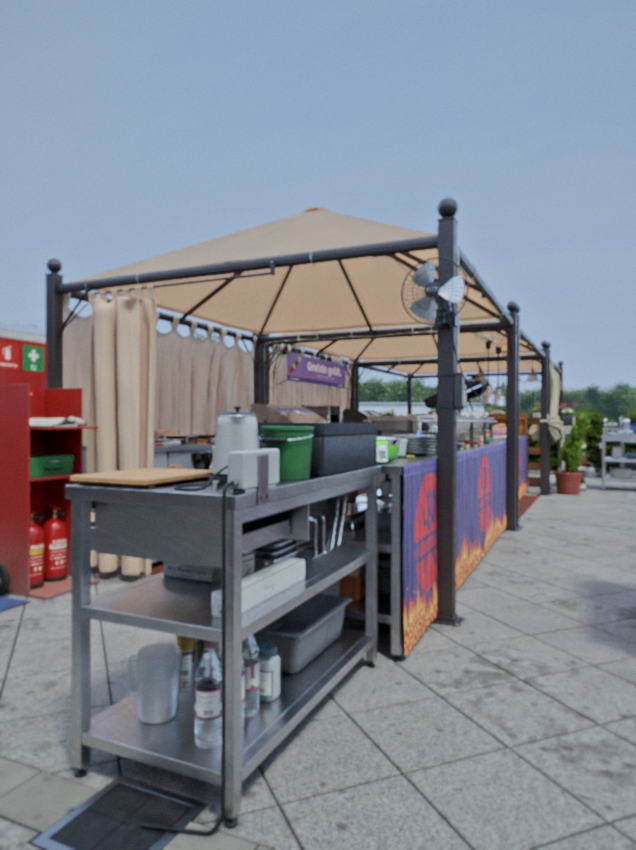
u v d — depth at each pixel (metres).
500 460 5.561
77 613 1.794
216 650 2.208
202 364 6.285
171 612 1.730
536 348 7.732
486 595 3.708
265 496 1.683
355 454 2.382
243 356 6.882
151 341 3.985
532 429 8.891
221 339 6.474
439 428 3.209
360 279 5.877
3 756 1.917
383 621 2.703
